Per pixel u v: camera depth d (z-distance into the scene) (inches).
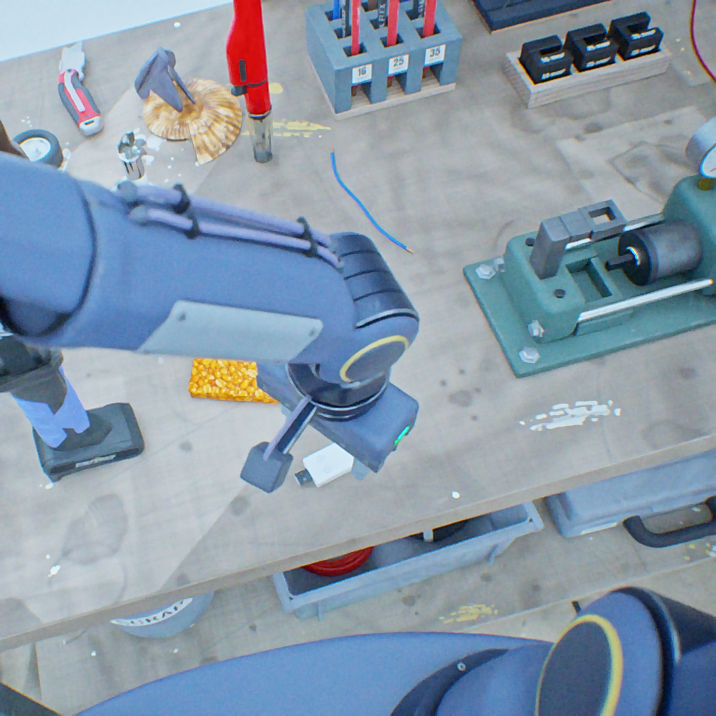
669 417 29.53
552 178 35.53
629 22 37.22
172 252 13.89
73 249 12.24
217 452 30.62
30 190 12.02
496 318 31.76
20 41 58.88
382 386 21.18
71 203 12.48
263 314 15.66
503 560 54.85
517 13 39.83
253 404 31.48
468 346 31.80
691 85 37.41
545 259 28.66
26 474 30.96
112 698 23.55
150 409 31.82
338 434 23.51
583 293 31.93
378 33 36.96
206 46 42.09
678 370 30.41
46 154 36.90
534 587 53.77
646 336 30.74
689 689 13.50
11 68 42.75
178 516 29.51
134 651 54.29
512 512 51.74
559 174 35.60
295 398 22.98
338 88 36.91
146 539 29.20
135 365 32.89
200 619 54.90
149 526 29.43
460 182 35.93
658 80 37.77
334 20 37.72
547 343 30.99
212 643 54.05
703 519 54.88
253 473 21.04
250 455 21.03
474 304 32.73
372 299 18.27
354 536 28.53
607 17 40.19
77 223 12.39
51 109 40.89
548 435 29.65
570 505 52.04
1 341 23.44
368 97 38.23
